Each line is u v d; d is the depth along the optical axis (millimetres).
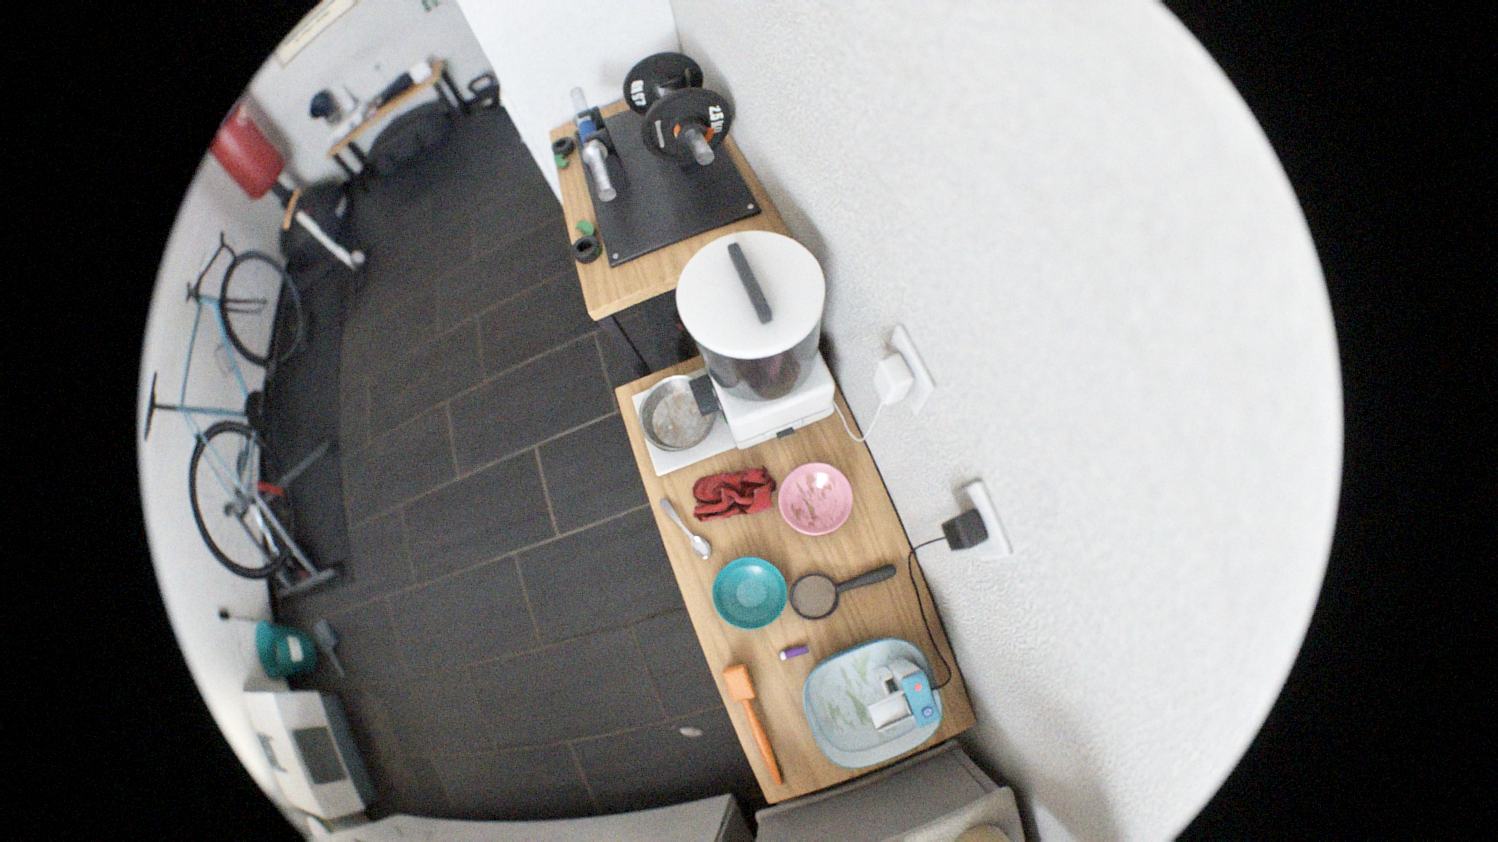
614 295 818
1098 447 265
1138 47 100
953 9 196
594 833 925
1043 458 340
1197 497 179
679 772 1173
